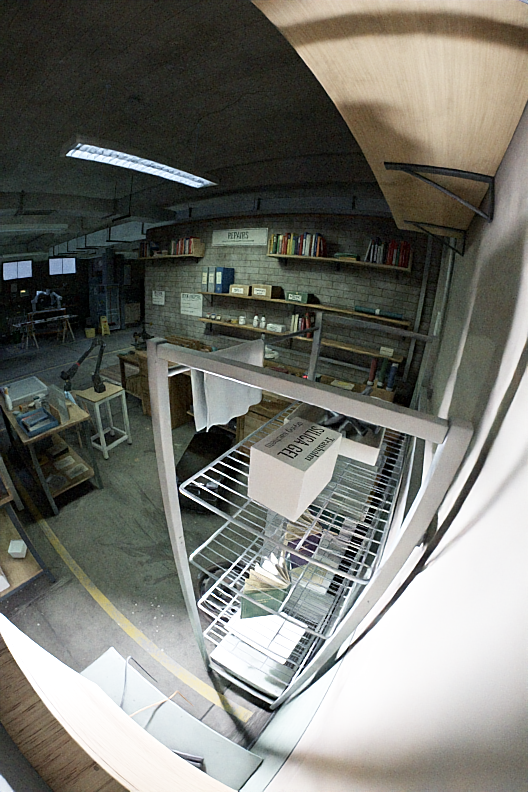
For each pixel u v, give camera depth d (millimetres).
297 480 450
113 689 432
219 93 1290
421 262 2152
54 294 7726
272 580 701
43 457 2325
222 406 588
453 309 729
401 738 79
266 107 1478
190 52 825
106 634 1183
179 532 579
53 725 60
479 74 99
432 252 2070
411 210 582
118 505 2225
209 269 3067
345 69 156
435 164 313
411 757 57
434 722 69
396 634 227
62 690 113
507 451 168
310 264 2699
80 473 2265
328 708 260
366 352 2475
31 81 662
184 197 3223
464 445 223
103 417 3594
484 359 299
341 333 2764
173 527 559
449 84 132
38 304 8016
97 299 8413
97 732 88
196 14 524
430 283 2171
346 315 2680
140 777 59
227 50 833
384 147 309
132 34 584
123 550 1811
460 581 157
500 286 264
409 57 115
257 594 660
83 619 1225
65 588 1383
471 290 465
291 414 778
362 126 264
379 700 149
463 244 620
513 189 199
